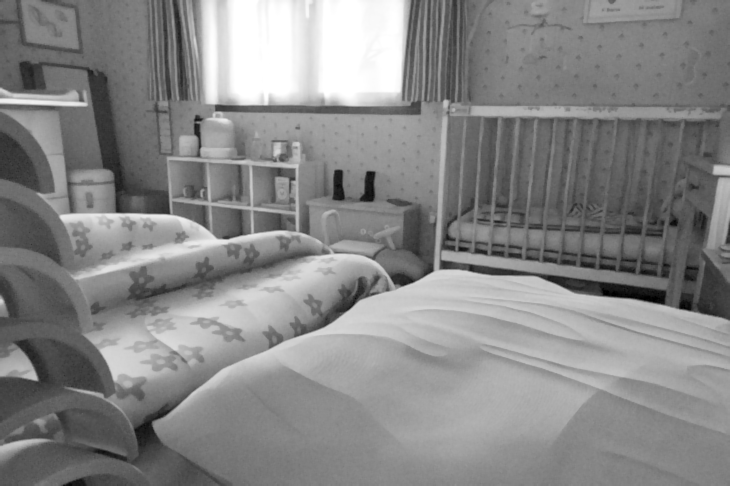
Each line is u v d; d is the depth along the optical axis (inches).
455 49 98.41
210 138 136.73
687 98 89.96
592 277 78.35
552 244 80.87
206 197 128.32
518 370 16.22
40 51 132.21
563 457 12.63
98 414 15.09
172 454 19.85
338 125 119.87
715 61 87.21
